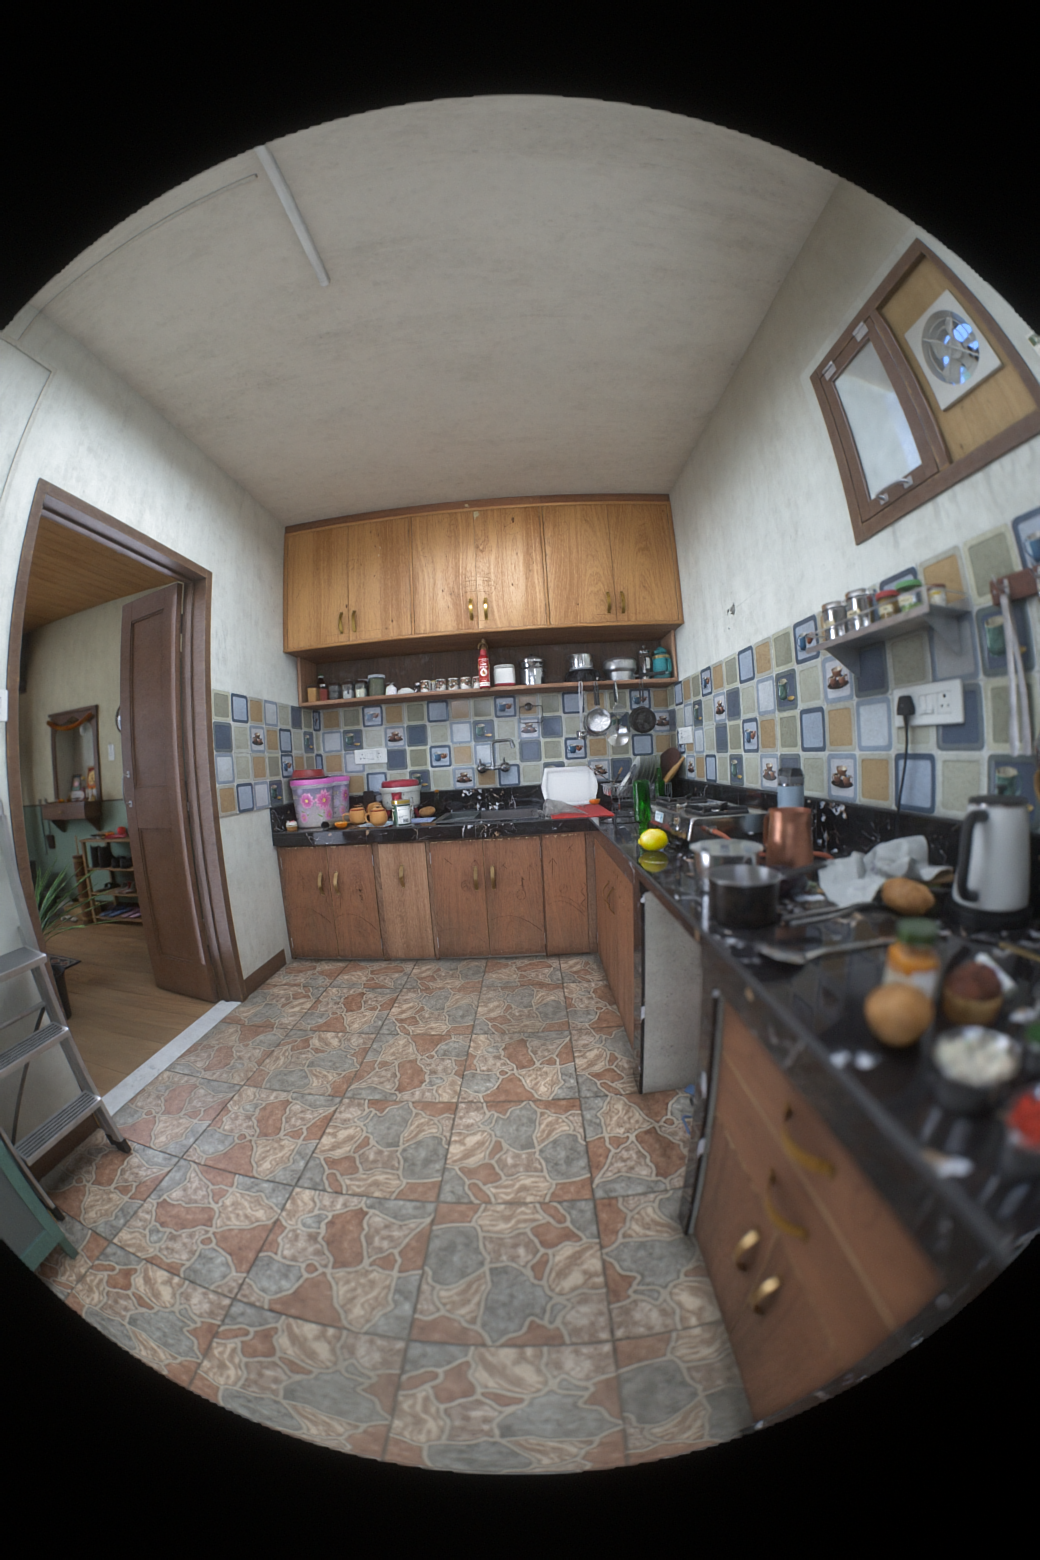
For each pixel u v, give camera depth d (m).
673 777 2.943
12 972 0.724
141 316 0.778
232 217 0.529
